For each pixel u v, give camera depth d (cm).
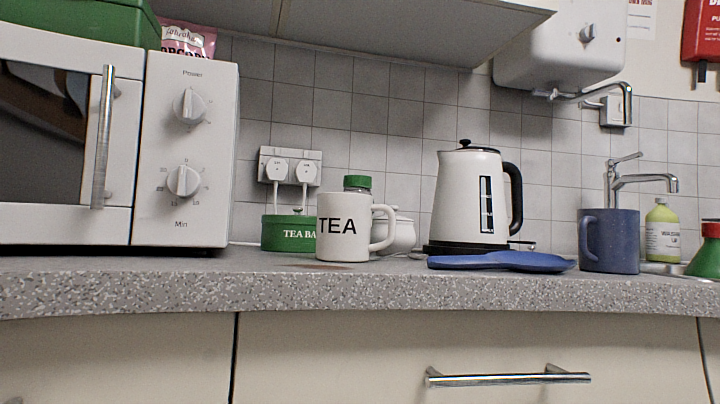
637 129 133.9
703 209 137.6
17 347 40.5
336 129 108.9
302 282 43.3
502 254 63.4
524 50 106.5
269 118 104.6
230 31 104.7
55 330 41.2
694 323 60.7
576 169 127.2
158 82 56.6
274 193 98.7
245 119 103.1
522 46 107.4
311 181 100.0
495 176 82.7
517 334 53.8
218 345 44.6
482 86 121.0
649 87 137.4
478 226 79.7
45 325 41.0
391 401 49.0
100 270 39.1
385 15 93.3
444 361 51.0
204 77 58.1
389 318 49.6
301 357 46.7
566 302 51.3
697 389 59.7
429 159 115.1
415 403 49.7
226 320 45.0
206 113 57.8
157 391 42.9
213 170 57.5
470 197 81.0
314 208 105.9
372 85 112.3
